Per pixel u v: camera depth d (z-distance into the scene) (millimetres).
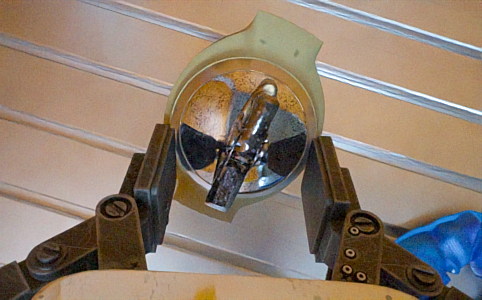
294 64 158
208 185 163
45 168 288
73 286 89
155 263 282
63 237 114
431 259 266
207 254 297
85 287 89
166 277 92
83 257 110
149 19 325
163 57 307
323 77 312
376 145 306
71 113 296
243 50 157
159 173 130
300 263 288
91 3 324
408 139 308
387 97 312
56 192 286
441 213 300
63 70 301
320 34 318
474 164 308
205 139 150
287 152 153
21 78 298
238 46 159
